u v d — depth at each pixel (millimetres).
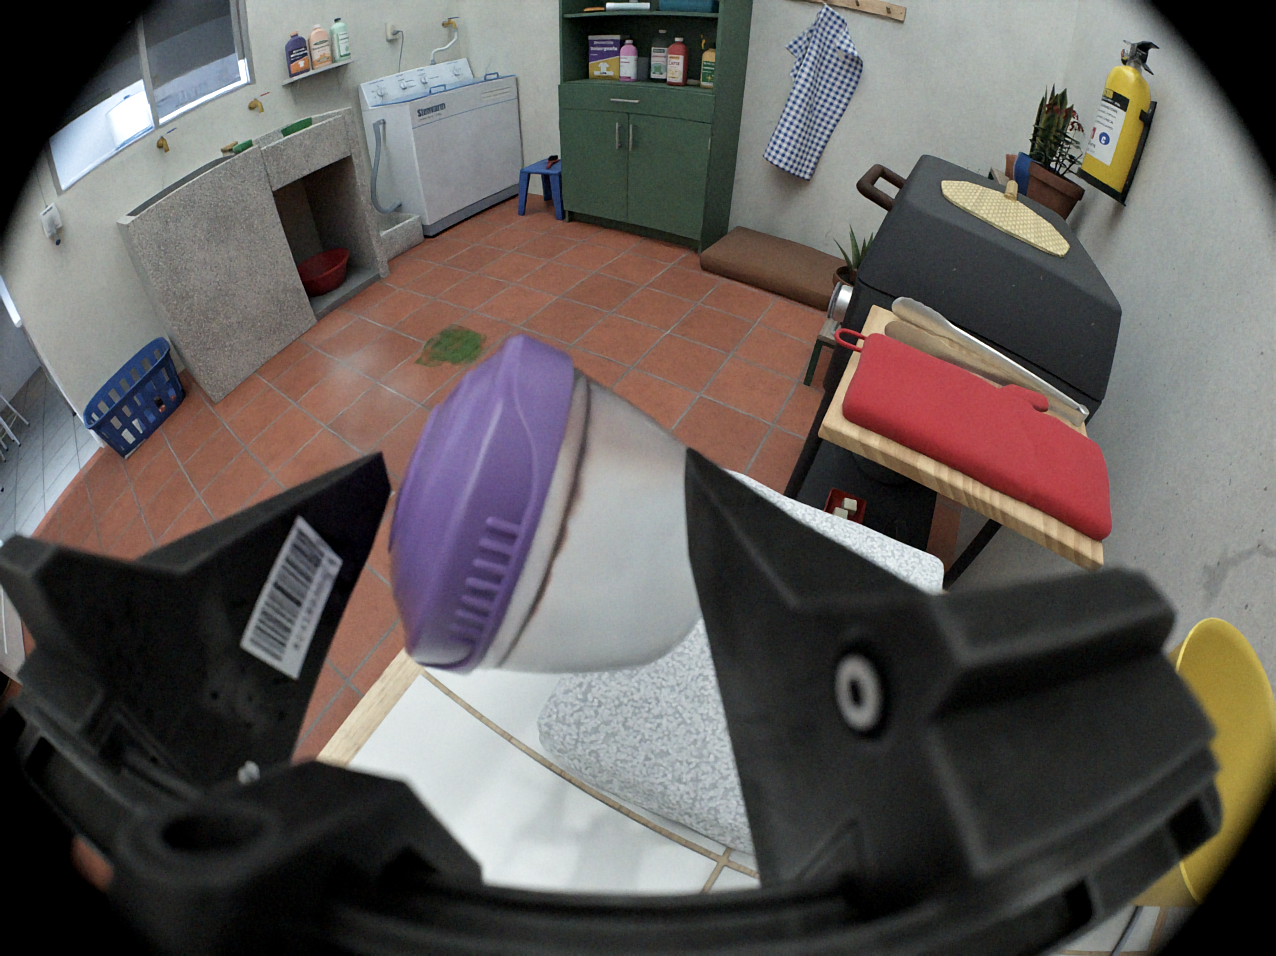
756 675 59
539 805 218
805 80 1530
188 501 1208
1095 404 435
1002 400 392
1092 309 387
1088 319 396
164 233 987
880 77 1430
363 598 1071
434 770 224
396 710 243
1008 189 561
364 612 1048
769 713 54
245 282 1413
